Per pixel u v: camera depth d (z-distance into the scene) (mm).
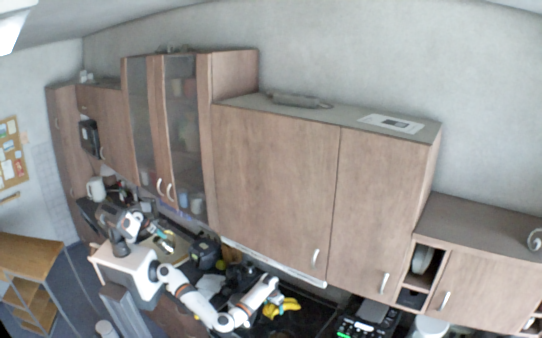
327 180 1066
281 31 1384
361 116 1116
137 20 2035
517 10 780
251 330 1460
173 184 1651
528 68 826
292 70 1415
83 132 2360
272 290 1291
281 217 1241
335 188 1064
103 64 2565
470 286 846
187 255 2041
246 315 1113
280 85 1476
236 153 1280
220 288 1750
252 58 1452
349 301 1268
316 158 1066
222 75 1314
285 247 1281
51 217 2837
